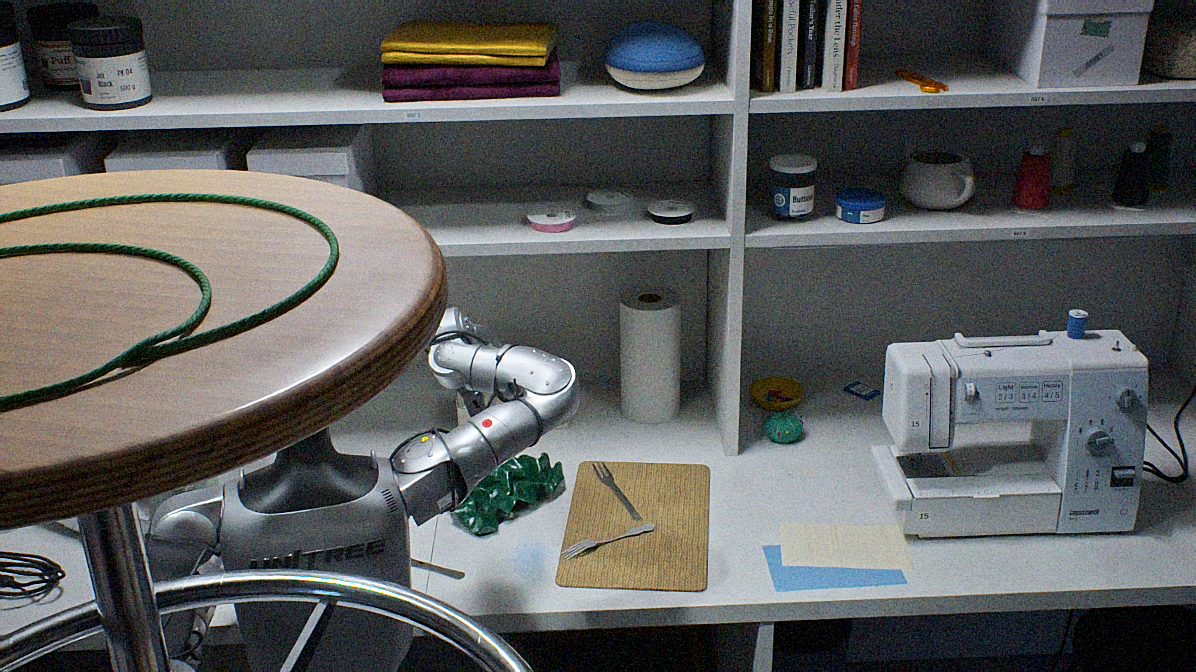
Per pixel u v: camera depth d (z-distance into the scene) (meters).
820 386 2.392
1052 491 1.886
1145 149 2.157
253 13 2.083
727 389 2.102
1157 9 2.154
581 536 1.937
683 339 2.381
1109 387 1.851
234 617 1.774
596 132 2.199
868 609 1.802
